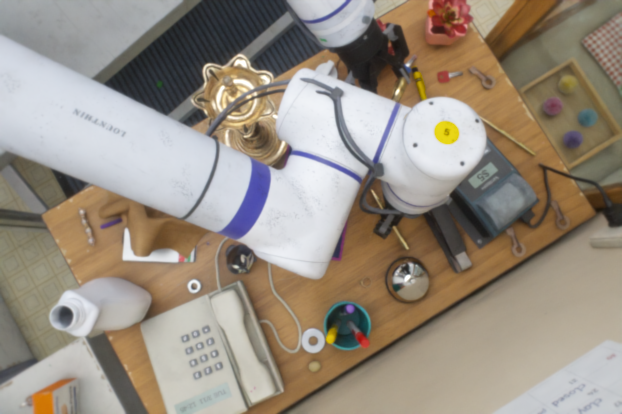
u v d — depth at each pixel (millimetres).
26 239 1723
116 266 973
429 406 639
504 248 980
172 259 966
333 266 975
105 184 526
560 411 458
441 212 931
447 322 942
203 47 1786
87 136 489
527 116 1005
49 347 1689
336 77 1001
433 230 974
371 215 985
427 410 631
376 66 809
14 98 457
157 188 533
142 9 1106
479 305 927
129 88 1770
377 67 811
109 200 983
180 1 1108
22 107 461
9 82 455
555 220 985
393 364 888
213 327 924
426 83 1010
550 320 677
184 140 543
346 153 629
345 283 972
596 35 1248
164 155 525
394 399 730
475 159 586
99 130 493
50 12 1104
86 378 953
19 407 912
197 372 903
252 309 939
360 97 640
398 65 835
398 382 787
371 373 913
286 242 612
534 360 593
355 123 628
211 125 654
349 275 973
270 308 967
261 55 1782
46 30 1100
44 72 476
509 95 1009
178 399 897
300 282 972
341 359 958
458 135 591
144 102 1766
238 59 724
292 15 777
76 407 932
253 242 610
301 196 616
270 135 956
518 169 995
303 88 637
